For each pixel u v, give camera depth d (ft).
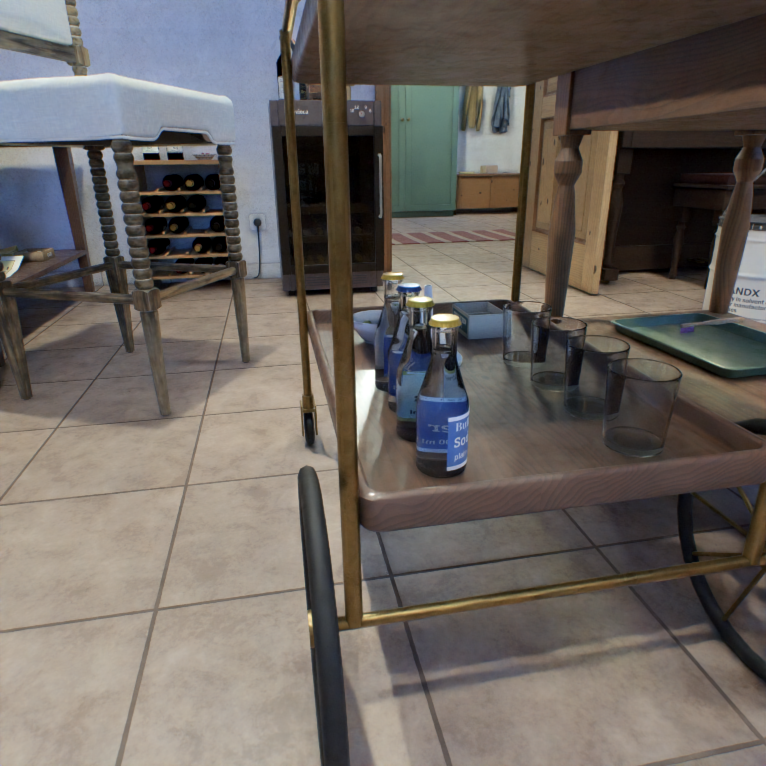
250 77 9.171
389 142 9.899
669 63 2.932
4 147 8.223
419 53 2.436
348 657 2.372
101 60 8.706
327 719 1.332
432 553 2.997
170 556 2.996
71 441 4.262
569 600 2.666
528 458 2.051
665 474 1.833
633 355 3.753
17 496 3.557
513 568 2.880
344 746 1.342
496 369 2.935
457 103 20.153
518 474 1.947
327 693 1.333
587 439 2.186
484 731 2.057
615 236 9.245
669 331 4.246
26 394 4.999
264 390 5.184
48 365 5.898
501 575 2.832
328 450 4.086
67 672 2.316
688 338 4.075
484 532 3.163
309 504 1.589
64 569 2.908
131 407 4.850
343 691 1.356
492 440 2.186
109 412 4.756
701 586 2.532
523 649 2.401
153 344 4.420
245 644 2.441
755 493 3.504
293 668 2.323
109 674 2.304
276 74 9.227
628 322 4.349
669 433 2.227
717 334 4.161
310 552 1.466
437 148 20.584
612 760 1.953
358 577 1.770
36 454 4.075
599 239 8.369
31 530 3.223
